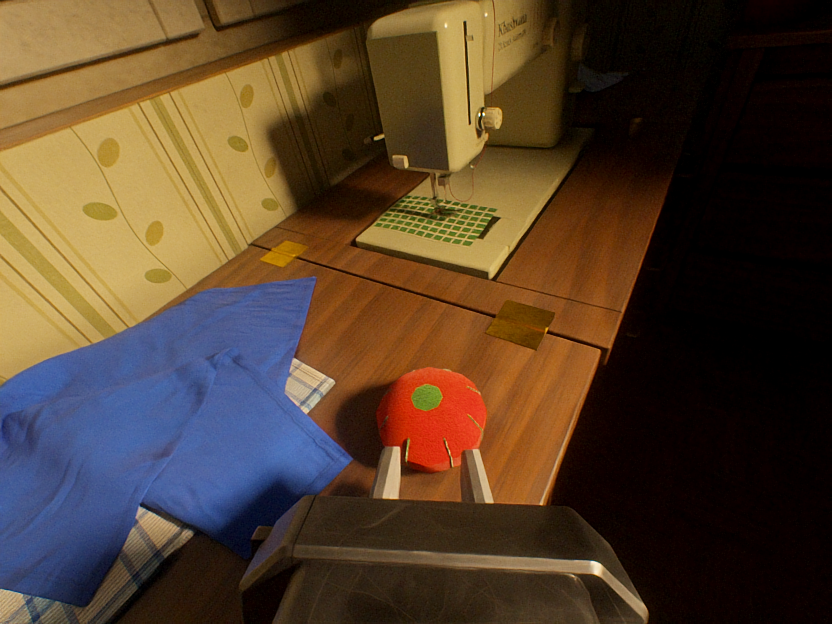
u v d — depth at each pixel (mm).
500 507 126
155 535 244
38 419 311
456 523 120
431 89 334
